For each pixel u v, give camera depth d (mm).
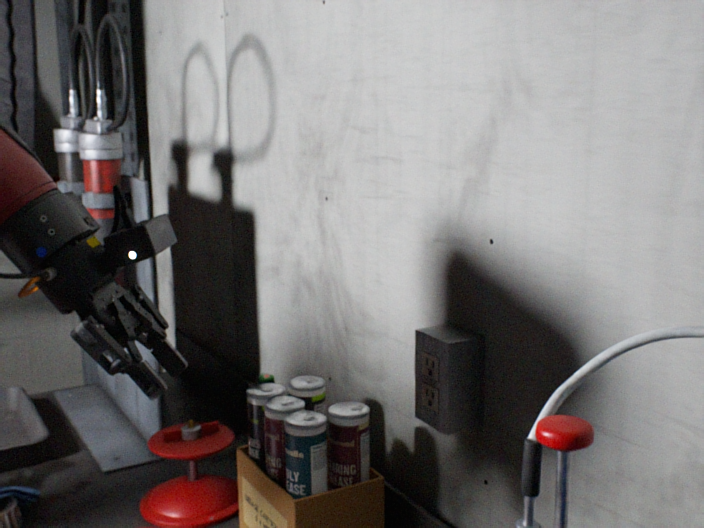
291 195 1449
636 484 835
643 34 769
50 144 2798
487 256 1001
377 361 1254
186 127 1881
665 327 783
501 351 997
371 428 1291
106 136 1453
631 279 812
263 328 1620
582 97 842
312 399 1196
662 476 805
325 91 1304
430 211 1093
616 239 823
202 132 1796
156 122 2069
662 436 800
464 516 1100
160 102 2024
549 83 880
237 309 1729
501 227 972
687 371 767
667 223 768
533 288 936
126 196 1511
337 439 1097
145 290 1491
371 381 1276
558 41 862
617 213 819
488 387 1026
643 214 791
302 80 1367
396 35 1118
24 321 2851
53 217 837
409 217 1137
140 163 2228
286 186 1462
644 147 782
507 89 938
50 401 1823
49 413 1755
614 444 855
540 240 918
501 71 944
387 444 1254
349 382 1338
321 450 1072
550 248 905
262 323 1622
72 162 1650
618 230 820
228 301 1769
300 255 1443
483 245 1005
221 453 1555
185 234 1967
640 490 831
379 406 1263
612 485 863
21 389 1752
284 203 1477
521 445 983
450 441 1109
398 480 1237
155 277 2220
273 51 1450
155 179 2126
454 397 1012
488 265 1001
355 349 1309
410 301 1157
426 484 1172
